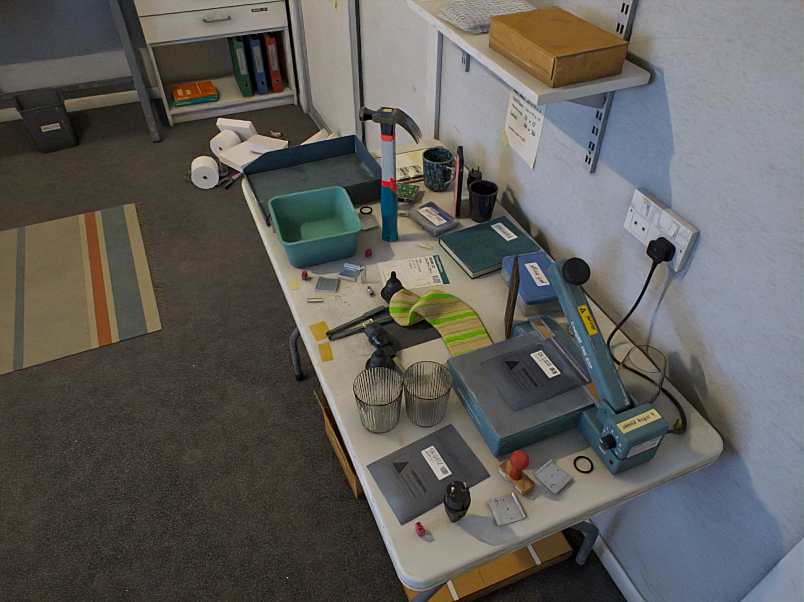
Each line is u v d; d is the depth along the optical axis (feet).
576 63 3.104
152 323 7.442
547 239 4.795
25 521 5.574
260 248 8.577
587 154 3.982
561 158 4.330
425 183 5.267
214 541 5.437
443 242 4.660
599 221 4.115
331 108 10.254
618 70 3.258
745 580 3.735
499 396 3.374
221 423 6.372
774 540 3.424
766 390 3.188
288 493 5.784
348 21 8.187
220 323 7.466
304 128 11.248
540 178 4.655
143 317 7.517
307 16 10.107
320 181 5.340
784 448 3.183
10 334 7.290
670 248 3.441
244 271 8.202
